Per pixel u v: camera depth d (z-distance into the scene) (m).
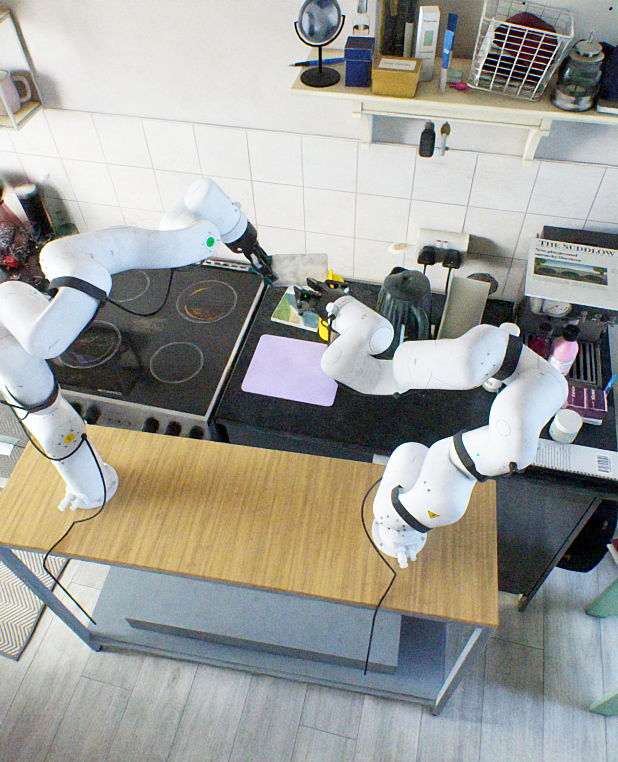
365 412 1.647
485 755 1.924
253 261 1.359
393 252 1.706
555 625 2.163
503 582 2.046
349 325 1.190
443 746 1.943
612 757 1.910
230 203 1.274
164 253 1.157
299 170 1.717
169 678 2.094
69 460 1.343
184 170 1.813
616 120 1.218
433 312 1.873
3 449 2.183
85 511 1.477
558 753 1.922
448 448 1.085
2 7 1.575
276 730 1.986
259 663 1.973
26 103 1.751
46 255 1.070
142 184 1.892
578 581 2.258
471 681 2.058
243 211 1.875
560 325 1.561
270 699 2.044
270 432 1.651
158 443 1.594
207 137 1.709
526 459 0.954
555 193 1.583
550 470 1.491
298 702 2.035
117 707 2.043
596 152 1.485
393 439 1.590
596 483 1.492
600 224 1.618
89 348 1.805
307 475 1.520
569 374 1.680
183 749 1.961
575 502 1.584
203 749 1.959
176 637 2.032
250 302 1.905
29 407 1.199
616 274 1.462
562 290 1.435
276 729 1.988
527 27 1.153
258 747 1.958
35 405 1.197
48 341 1.047
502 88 1.303
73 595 2.285
